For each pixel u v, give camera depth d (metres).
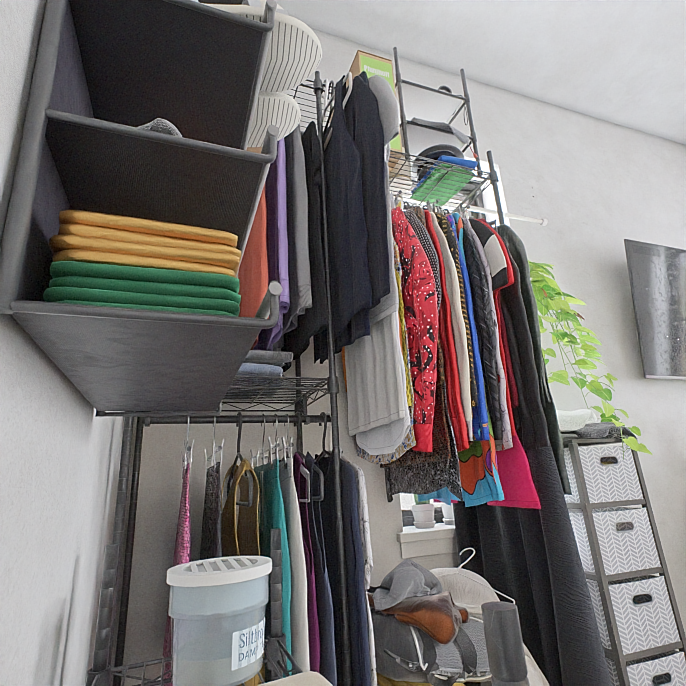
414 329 1.217
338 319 1.192
